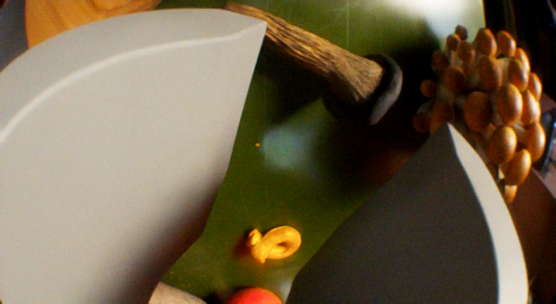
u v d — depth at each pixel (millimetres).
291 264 228
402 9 121
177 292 191
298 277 78
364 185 191
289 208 185
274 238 185
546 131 554
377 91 109
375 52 135
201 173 50
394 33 130
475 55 96
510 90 70
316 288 59
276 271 230
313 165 169
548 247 439
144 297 58
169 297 176
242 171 159
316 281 62
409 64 143
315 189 181
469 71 121
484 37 84
